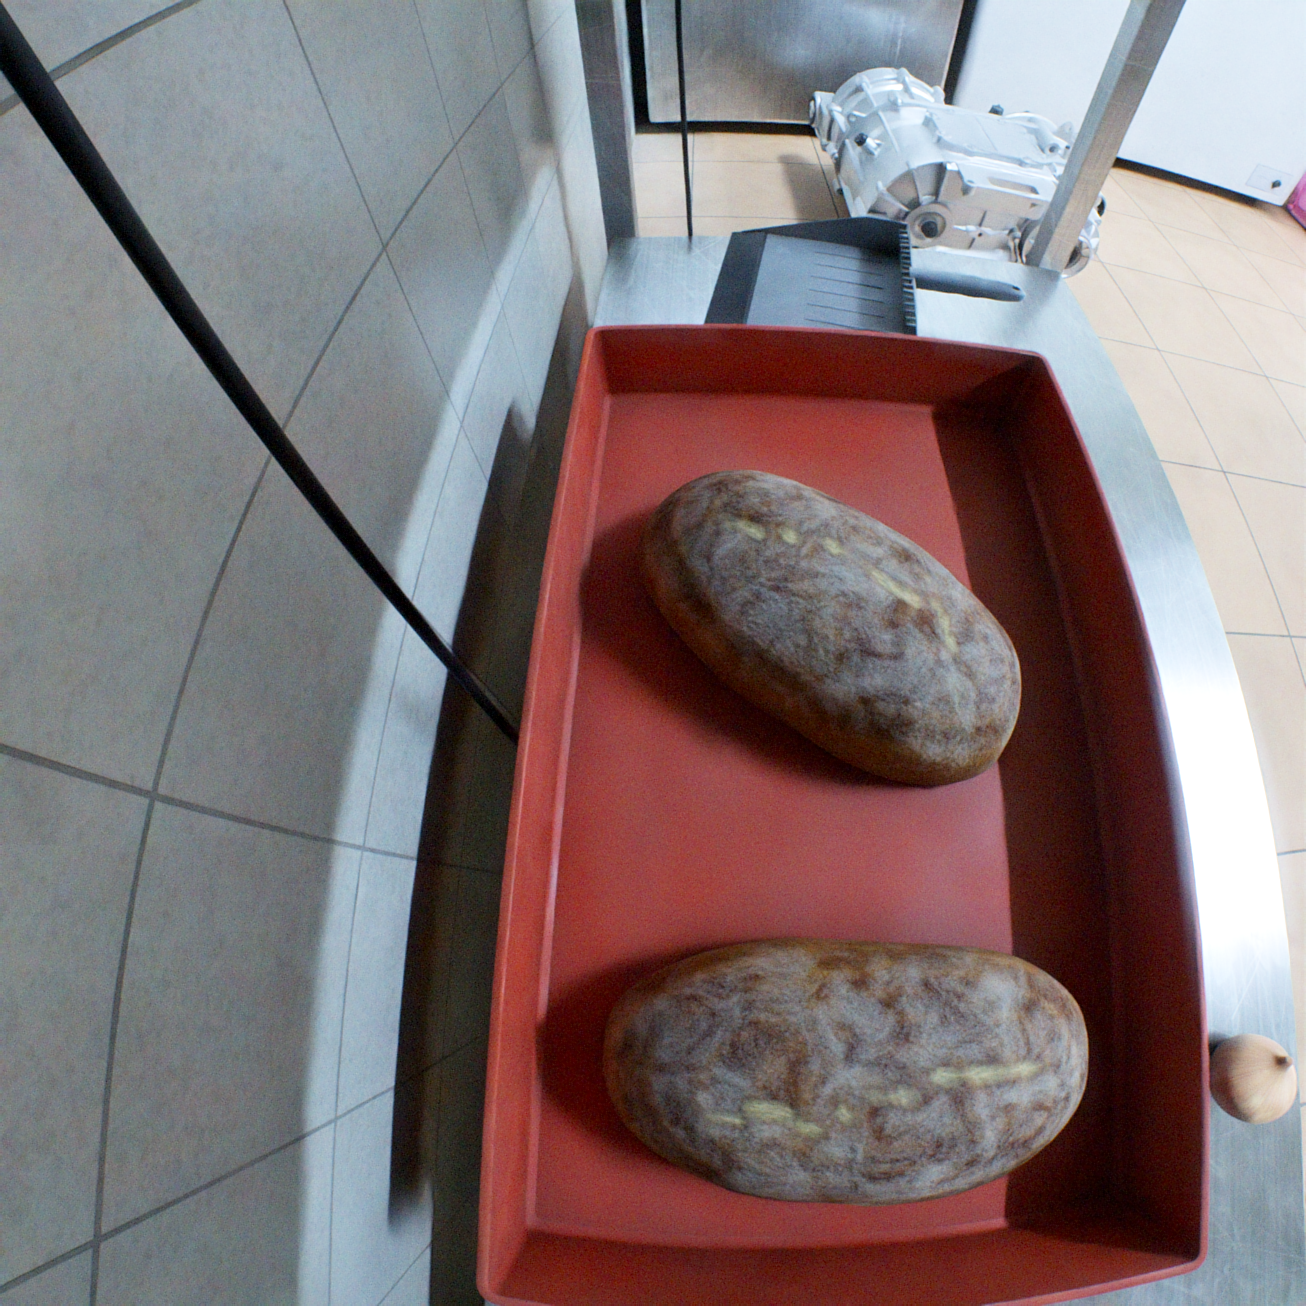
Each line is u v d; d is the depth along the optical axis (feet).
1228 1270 0.721
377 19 0.706
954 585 1.163
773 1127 0.770
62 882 0.399
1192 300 3.011
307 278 0.720
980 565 1.438
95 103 0.331
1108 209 3.512
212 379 0.579
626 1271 0.781
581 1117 1.003
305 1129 0.703
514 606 1.865
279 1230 0.588
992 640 1.111
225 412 0.610
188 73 0.415
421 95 0.912
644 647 1.402
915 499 1.529
